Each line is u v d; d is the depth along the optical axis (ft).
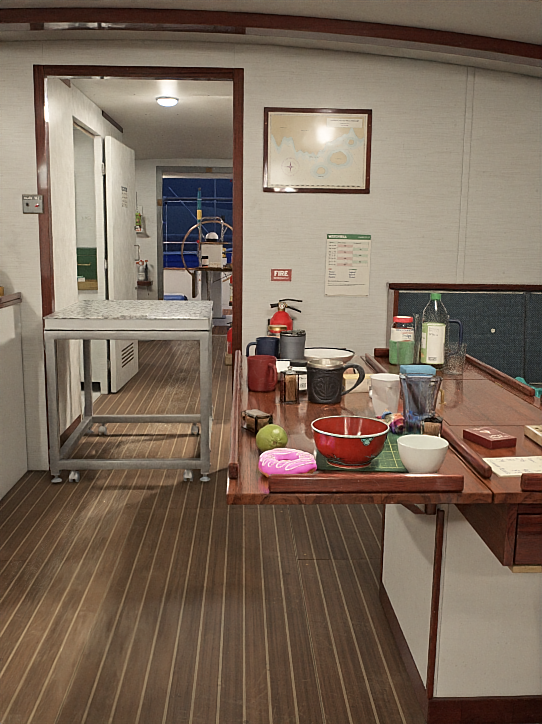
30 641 6.672
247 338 11.314
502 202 11.097
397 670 6.300
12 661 6.349
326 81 10.690
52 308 11.126
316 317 11.298
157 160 26.275
